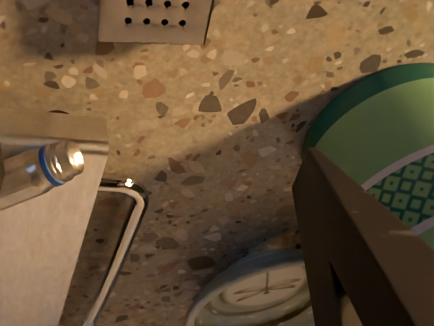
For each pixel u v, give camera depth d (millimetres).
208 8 149
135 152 204
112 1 141
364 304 70
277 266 250
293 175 238
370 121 186
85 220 196
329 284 80
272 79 191
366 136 184
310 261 87
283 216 261
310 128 212
